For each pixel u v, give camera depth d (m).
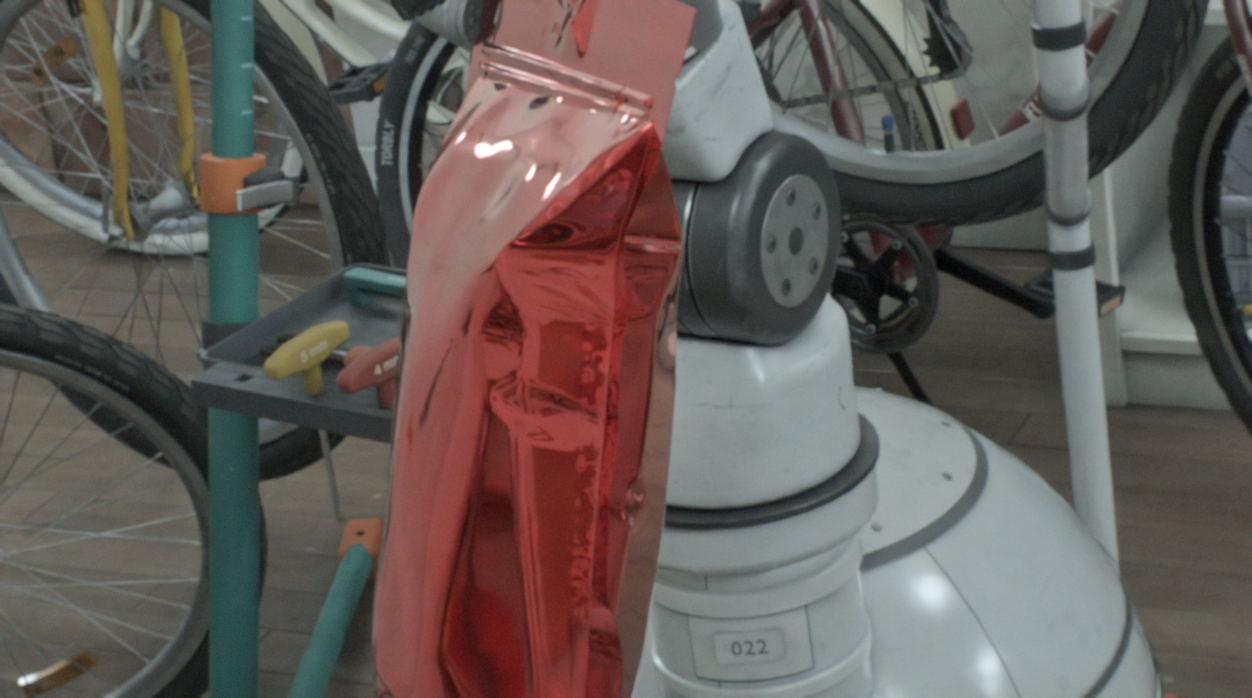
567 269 1.032
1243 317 3.829
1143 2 2.535
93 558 3.911
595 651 1.047
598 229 1.025
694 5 1.795
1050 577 2.152
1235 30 3.295
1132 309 3.914
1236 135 3.951
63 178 5.190
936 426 2.230
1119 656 2.169
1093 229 3.799
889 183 2.770
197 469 3.183
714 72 1.828
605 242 1.029
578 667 1.049
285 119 3.211
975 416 3.922
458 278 1.059
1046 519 2.200
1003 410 3.926
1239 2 3.291
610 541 1.049
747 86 1.866
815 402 1.920
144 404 3.120
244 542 2.768
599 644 1.045
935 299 3.596
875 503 1.985
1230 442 3.757
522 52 1.127
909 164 2.748
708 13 1.804
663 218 1.043
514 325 1.035
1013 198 2.683
